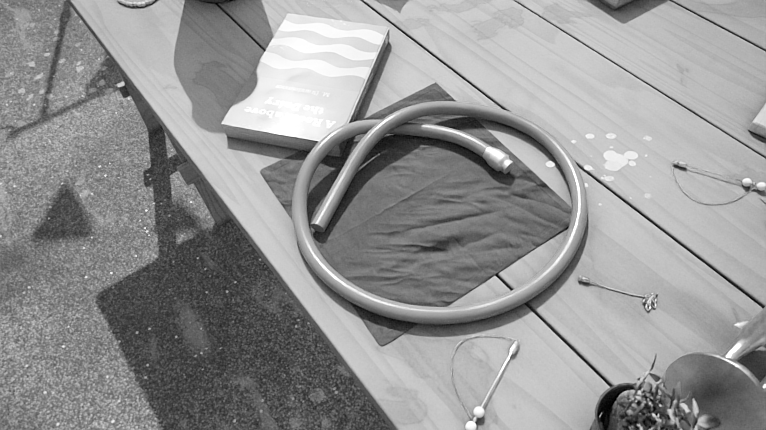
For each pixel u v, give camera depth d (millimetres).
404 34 673
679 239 494
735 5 686
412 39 670
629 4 694
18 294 1320
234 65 648
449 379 426
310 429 1123
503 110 572
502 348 440
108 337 1251
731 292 462
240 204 530
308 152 561
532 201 520
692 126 571
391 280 477
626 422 342
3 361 1226
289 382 1180
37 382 1196
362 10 703
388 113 594
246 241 1390
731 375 357
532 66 632
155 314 1281
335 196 511
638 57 636
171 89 627
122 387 1184
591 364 432
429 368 432
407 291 470
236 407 1152
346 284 460
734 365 353
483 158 553
